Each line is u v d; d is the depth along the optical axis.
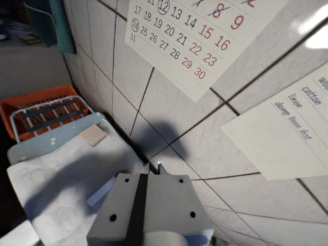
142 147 0.432
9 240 0.213
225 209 0.275
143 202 0.093
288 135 0.107
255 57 0.097
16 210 0.524
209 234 0.078
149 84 0.221
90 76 0.433
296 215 0.142
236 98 0.129
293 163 0.116
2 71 0.407
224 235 0.384
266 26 0.081
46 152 0.270
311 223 0.130
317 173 0.101
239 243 0.336
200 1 0.100
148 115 0.283
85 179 0.282
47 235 0.178
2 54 0.371
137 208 0.085
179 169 0.325
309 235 0.140
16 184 0.198
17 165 0.215
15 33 0.431
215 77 0.133
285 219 0.161
